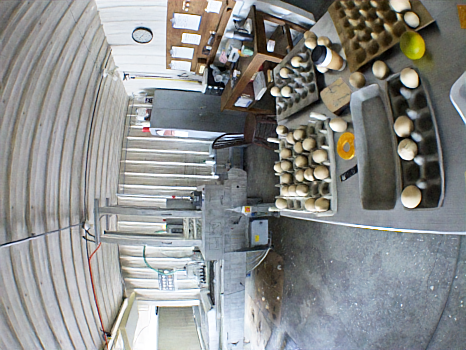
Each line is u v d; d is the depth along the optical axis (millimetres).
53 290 956
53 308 863
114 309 2305
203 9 1607
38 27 625
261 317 2625
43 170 1071
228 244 2042
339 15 444
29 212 852
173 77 2994
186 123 3323
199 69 2593
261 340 2489
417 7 189
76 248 1548
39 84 867
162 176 3518
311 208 581
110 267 2539
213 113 3484
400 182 308
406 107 309
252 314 2977
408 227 299
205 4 1539
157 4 1490
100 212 1739
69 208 1493
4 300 373
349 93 482
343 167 519
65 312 1012
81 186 1765
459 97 160
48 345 570
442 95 216
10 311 386
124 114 3403
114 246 2897
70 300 1161
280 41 1749
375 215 395
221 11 1646
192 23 1793
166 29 1859
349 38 428
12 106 632
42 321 654
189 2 1494
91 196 2078
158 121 3188
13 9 317
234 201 2135
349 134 490
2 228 556
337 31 467
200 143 3799
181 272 3366
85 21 1207
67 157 1465
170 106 3277
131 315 2397
